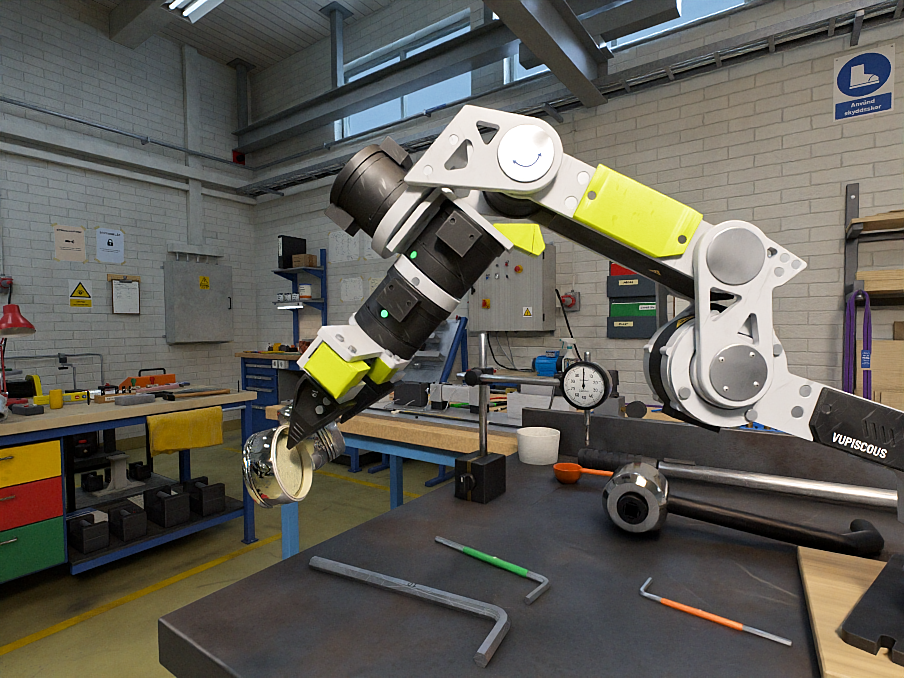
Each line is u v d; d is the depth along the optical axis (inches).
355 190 13.21
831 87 100.90
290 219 205.14
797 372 105.99
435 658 13.89
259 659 13.92
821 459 26.63
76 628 72.81
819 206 102.75
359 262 182.39
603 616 15.80
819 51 101.82
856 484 25.81
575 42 111.03
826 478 26.54
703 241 12.30
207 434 89.92
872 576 17.01
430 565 19.27
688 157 116.83
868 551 19.33
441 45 144.45
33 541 73.07
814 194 103.16
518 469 31.93
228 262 210.74
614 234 12.63
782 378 12.75
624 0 114.49
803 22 93.58
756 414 12.74
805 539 19.64
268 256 214.97
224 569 90.13
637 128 123.33
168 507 90.42
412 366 148.10
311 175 185.09
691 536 21.66
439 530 22.55
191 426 87.47
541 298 129.92
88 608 77.99
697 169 115.81
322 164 174.43
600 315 130.52
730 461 29.17
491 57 138.34
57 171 161.67
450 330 147.83
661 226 12.56
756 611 15.99
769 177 107.63
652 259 12.91
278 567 19.23
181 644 15.03
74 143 161.18
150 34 170.15
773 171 107.17
